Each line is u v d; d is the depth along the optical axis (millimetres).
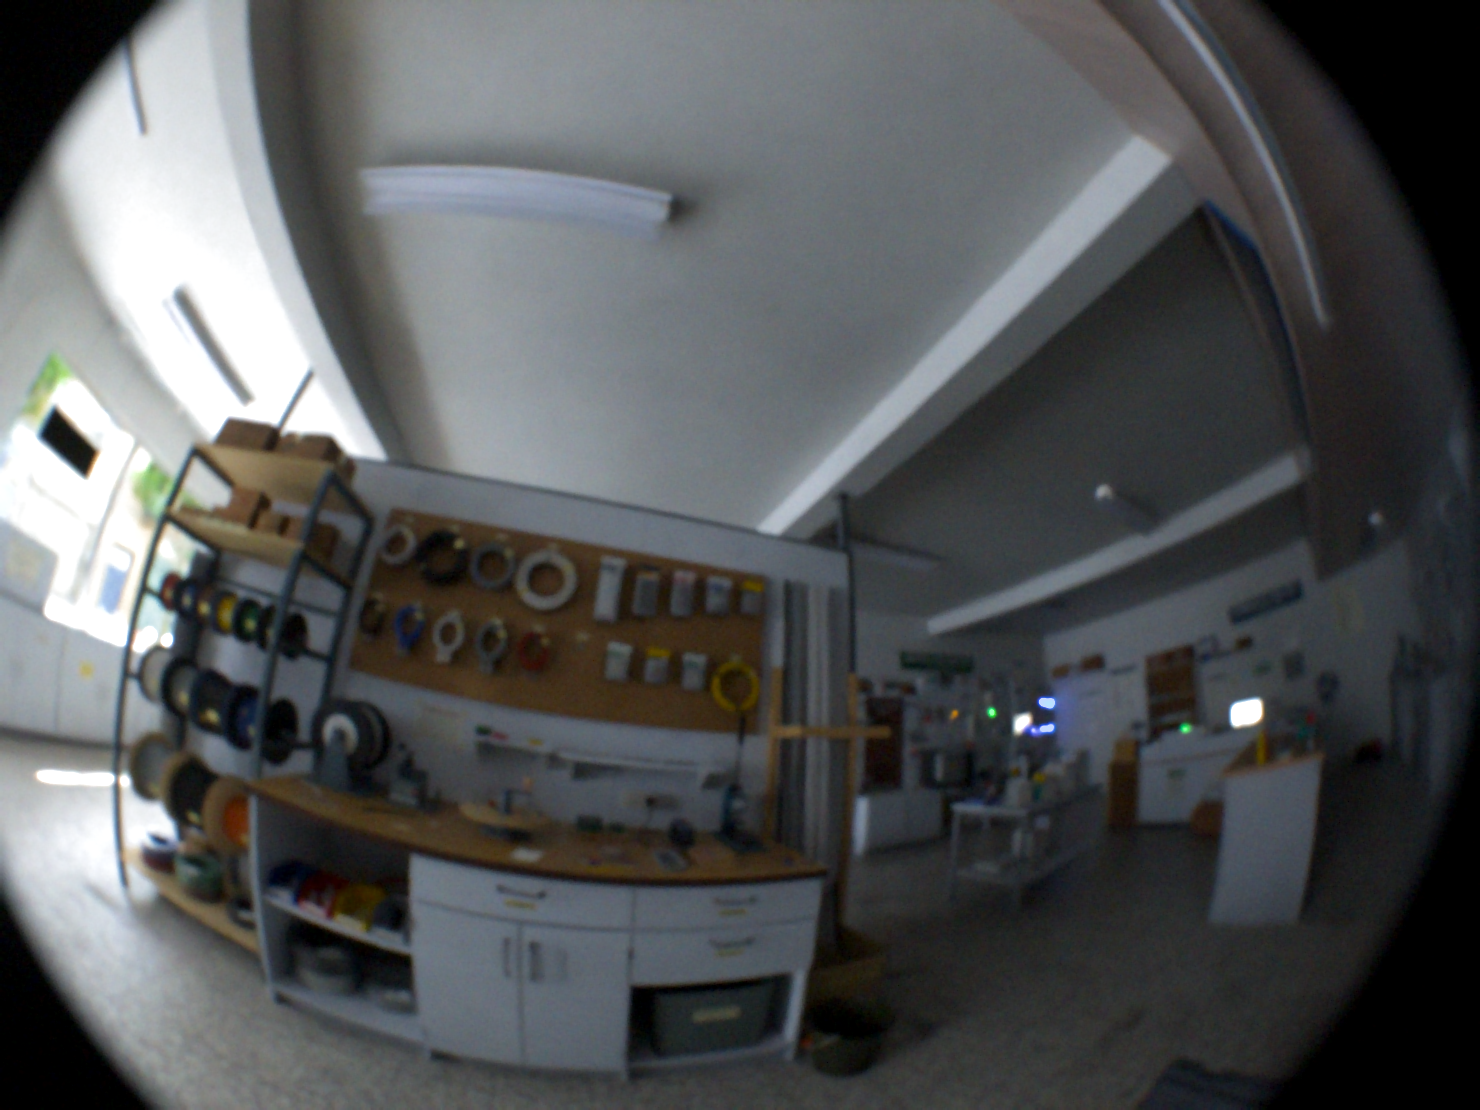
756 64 754
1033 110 659
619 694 1788
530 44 644
